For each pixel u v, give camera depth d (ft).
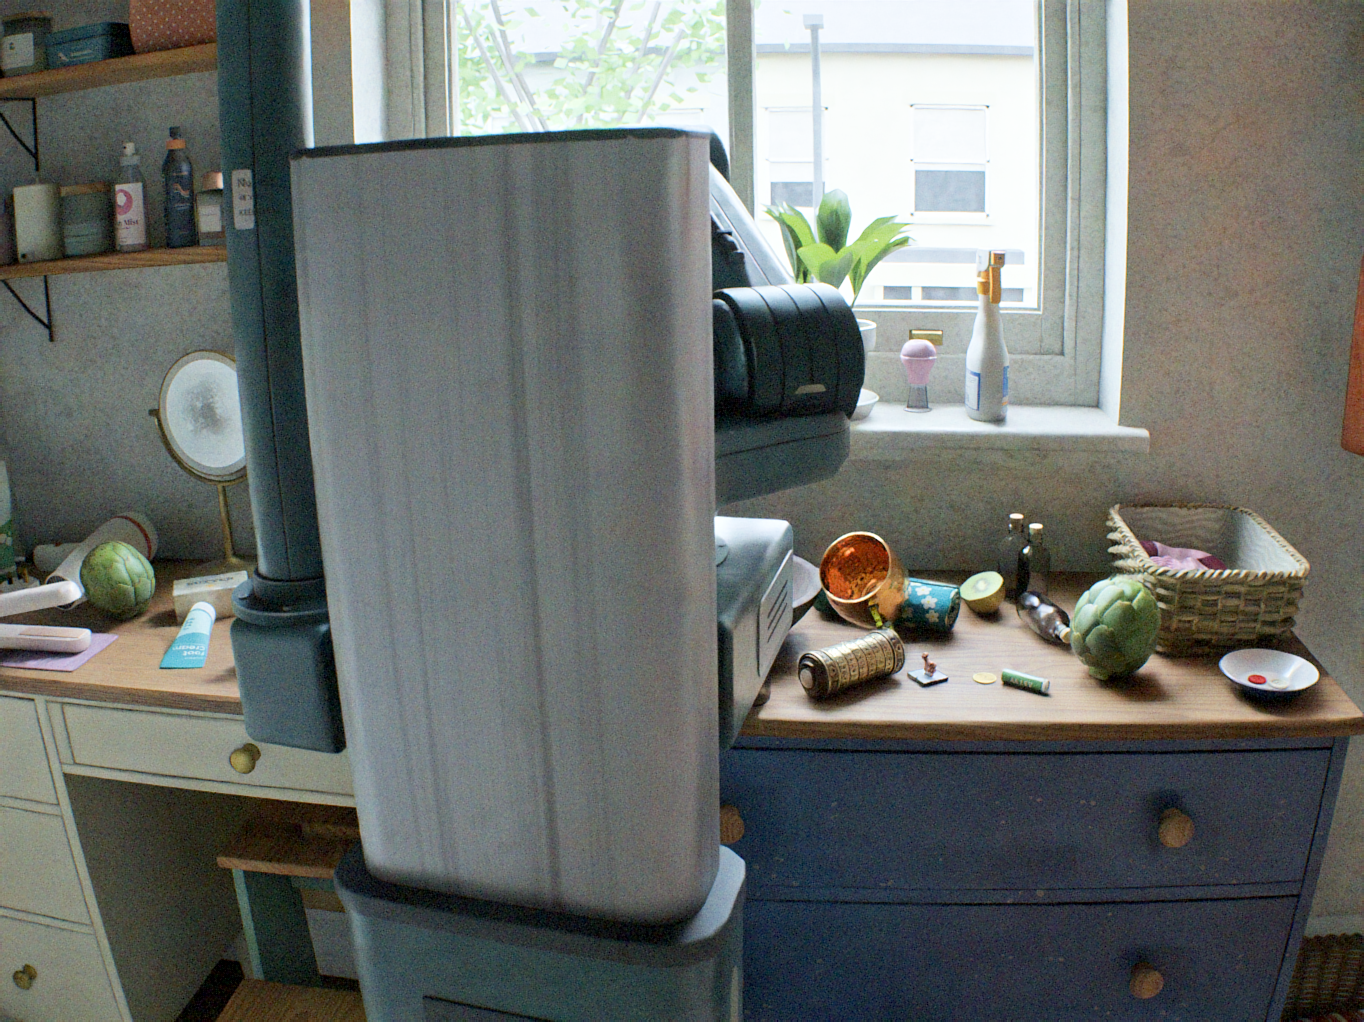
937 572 5.128
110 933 4.616
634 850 1.946
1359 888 5.431
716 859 2.114
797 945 4.116
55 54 4.659
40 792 4.409
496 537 1.851
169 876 5.149
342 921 6.122
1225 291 4.754
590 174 1.660
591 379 1.742
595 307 1.711
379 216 1.756
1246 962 3.938
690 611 1.863
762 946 4.134
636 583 1.814
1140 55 4.536
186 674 4.263
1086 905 3.941
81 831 4.468
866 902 4.048
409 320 1.790
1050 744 3.792
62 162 5.214
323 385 1.859
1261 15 4.412
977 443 4.939
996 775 3.841
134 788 4.899
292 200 1.829
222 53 1.936
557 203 1.683
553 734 1.923
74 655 4.393
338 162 1.749
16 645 4.390
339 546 1.932
